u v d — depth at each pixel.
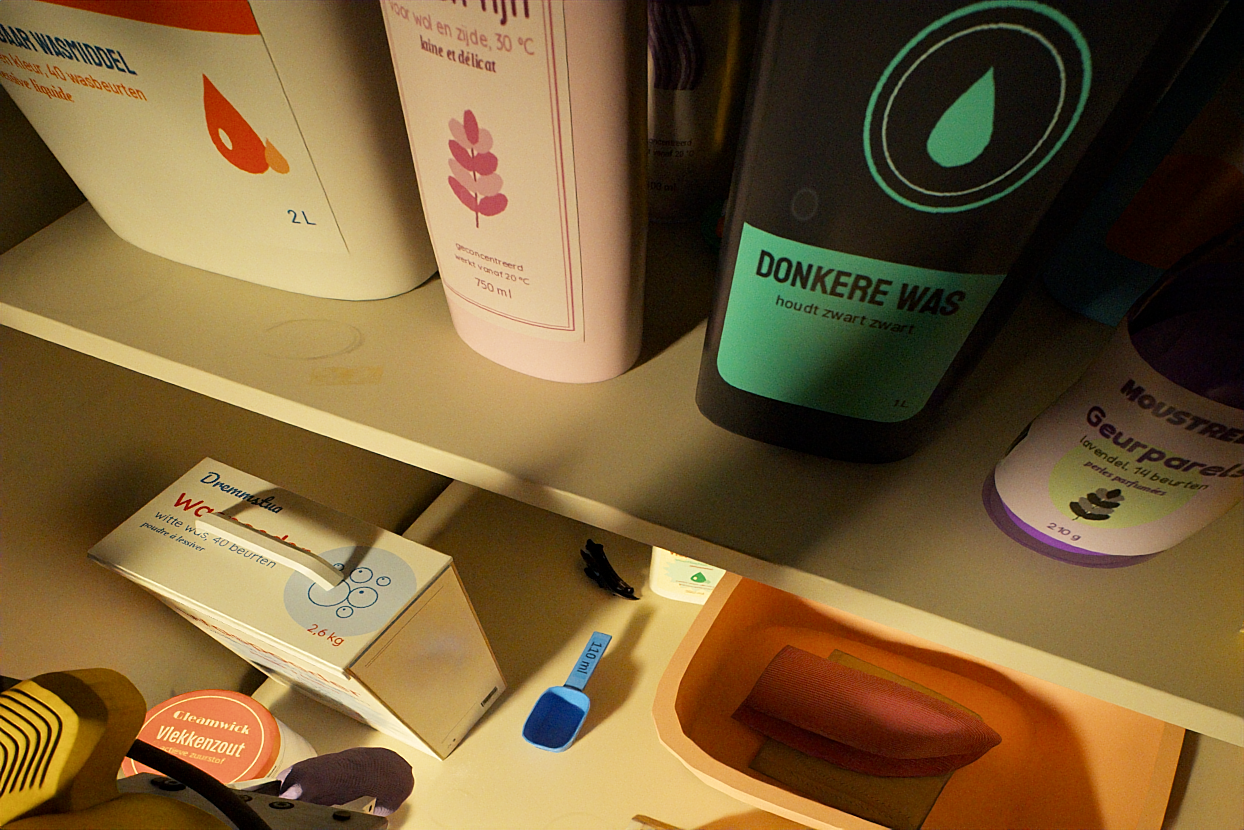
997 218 0.180
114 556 0.438
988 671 0.674
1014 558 0.262
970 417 0.293
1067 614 0.252
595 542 0.763
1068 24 0.144
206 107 0.249
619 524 0.280
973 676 0.686
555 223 0.228
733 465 0.281
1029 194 0.174
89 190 0.311
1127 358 0.195
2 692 0.198
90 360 0.414
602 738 0.666
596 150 0.209
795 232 0.199
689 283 0.329
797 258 0.205
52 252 0.336
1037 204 0.176
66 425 0.421
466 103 0.204
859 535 0.266
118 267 0.332
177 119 0.257
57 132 0.285
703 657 0.602
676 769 0.653
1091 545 0.244
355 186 0.272
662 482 0.277
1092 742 0.598
